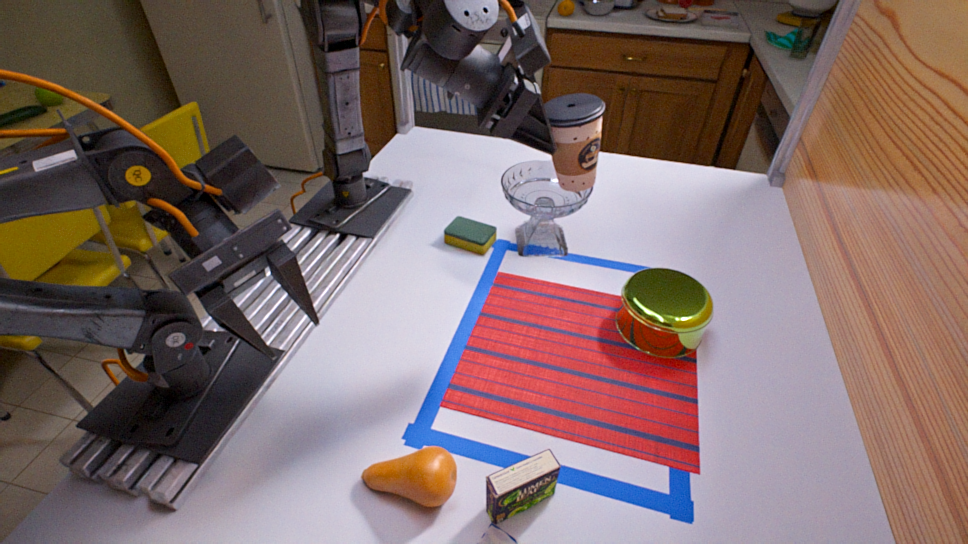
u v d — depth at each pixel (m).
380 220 1.012
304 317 0.811
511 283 0.938
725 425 0.716
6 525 1.434
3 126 1.693
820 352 0.822
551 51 2.335
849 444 0.695
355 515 0.613
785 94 1.592
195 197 0.546
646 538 0.597
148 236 1.696
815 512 0.623
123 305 0.568
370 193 1.071
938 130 0.668
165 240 2.465
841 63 1.018
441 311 0.883
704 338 0.842
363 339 0.830
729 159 2.210
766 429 0.712
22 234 1.263
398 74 1.340
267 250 0.564
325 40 0.756
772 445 0.693
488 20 0.495
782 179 1.208
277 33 2.428
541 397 0.745
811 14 2.159
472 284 0.938
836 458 0.679
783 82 1.652
